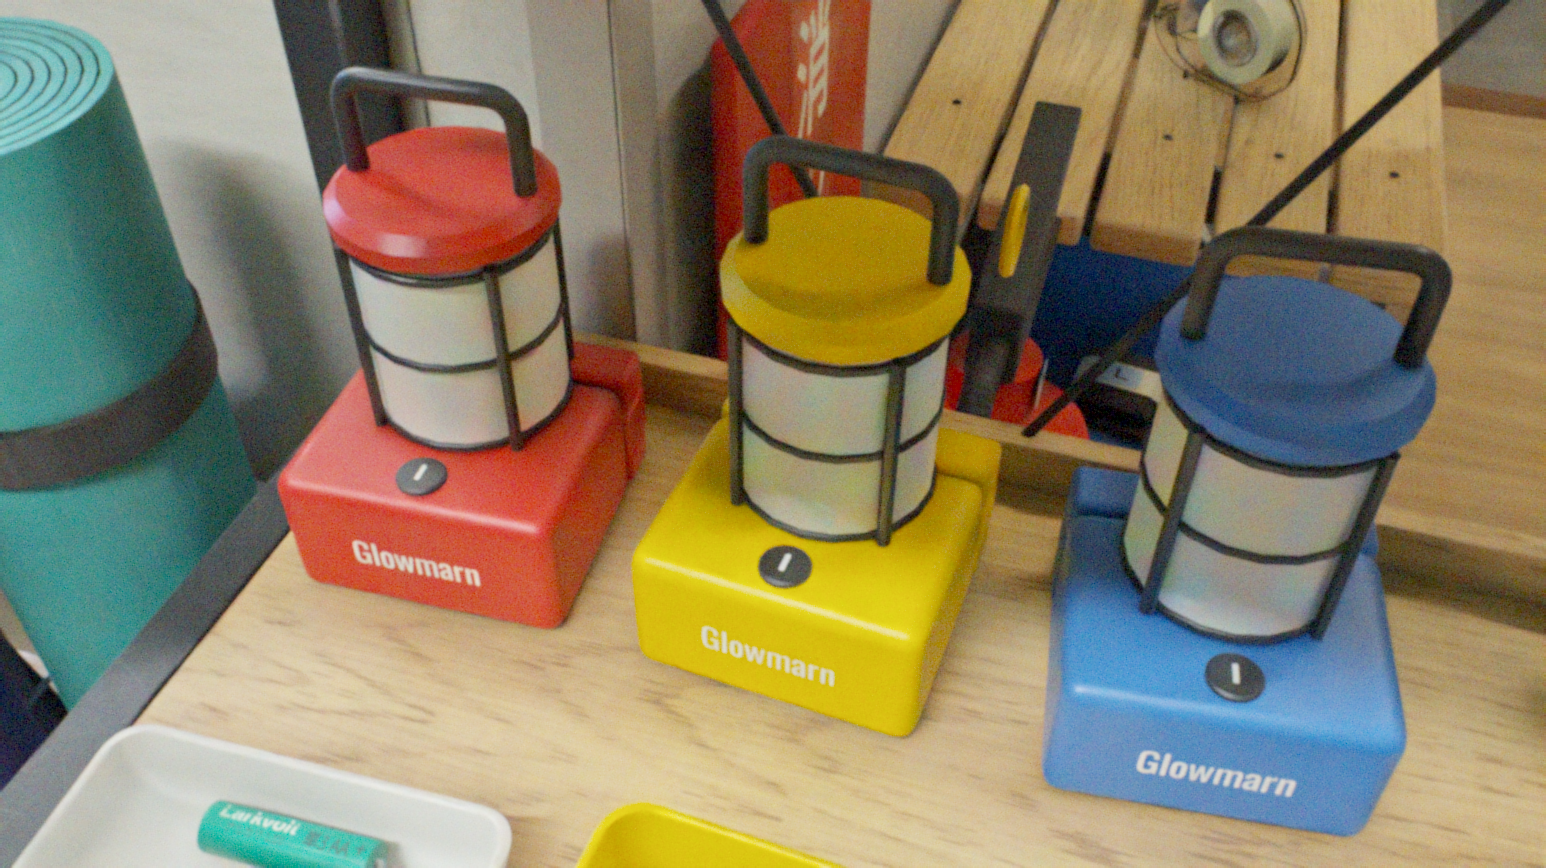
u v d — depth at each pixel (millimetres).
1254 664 373
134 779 392
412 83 380
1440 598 458
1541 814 398
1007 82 878
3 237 450
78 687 598
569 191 489
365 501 421
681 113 523
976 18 944
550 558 420
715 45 485
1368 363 345
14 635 964
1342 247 327
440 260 382
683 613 409
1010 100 876
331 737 413
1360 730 361
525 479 426
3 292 461
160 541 553
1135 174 799
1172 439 361
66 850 370
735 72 490
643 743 413
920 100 860
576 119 468
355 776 377
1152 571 378
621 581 460
